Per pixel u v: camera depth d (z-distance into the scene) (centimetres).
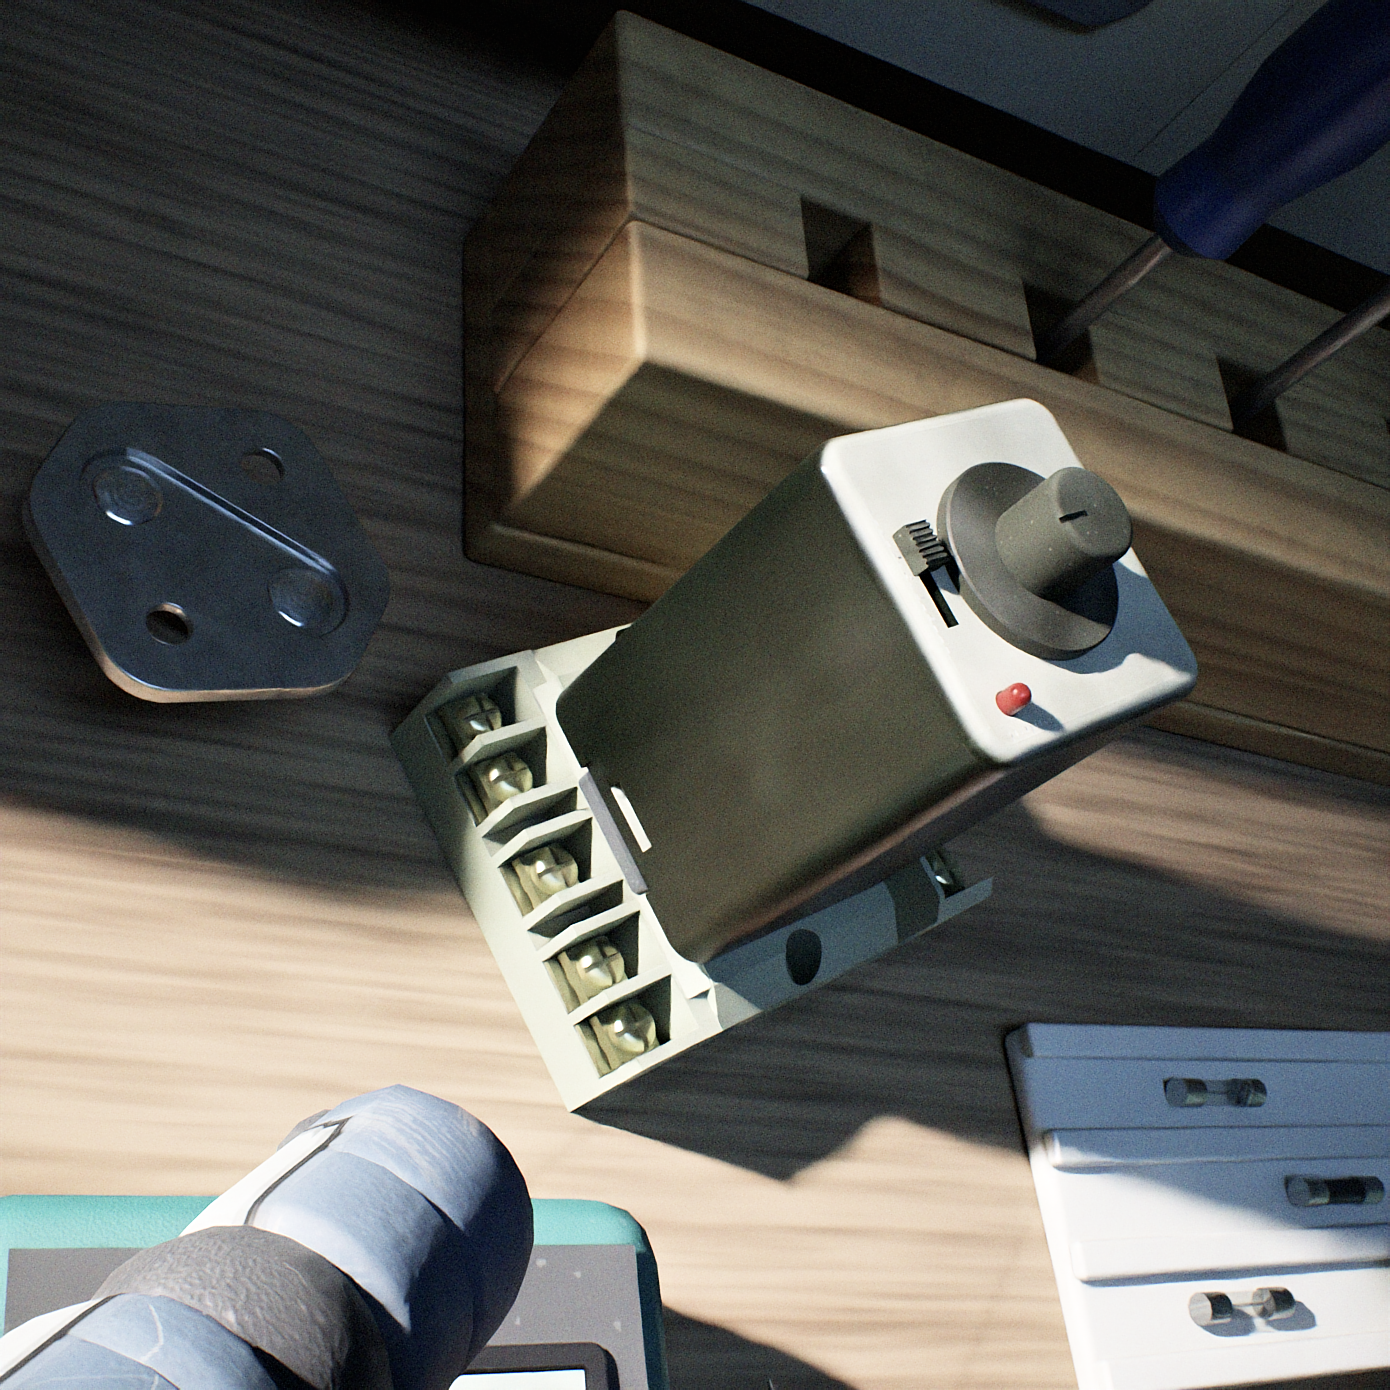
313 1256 9.9
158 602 22.8
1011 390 29.2
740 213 27.6
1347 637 33.7
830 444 20.8
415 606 28.7
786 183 28.6
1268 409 33.4
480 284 31.4
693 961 24.9
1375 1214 33.1
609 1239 21.6
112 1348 8.6
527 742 26.6
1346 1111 33.9
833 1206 27.7
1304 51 25.4
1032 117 34.6
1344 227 38.1
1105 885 34.0
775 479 28.0
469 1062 25.6
